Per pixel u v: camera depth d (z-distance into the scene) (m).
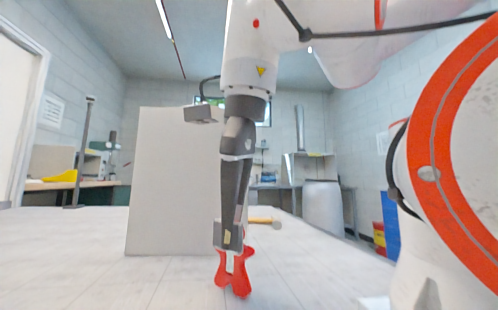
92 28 2.412
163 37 2.545
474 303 0.137
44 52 0.975
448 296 0.149
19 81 0.893
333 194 2.305
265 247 0.426
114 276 0.292
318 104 3.918
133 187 0.390
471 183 0.058
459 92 0.062
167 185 0.393
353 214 2.999
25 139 0.897
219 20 2.252
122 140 3.316
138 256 0.366
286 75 3.423
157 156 0.402
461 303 0.142
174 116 0.418
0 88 0.815
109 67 2.922
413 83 2.268
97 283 0.272
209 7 2.082
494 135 0.056
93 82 2.563
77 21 2.237
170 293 0.252
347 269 0.329
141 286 0.267
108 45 2.722
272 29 0.209
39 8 1.765
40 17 1.778
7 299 0.234
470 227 0.057
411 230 0.184
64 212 0.778
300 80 3.587
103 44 2.703
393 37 0.223
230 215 0.238
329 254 0.393
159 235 0.376
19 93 0.895
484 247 0.055
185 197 0.390
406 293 0.177
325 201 2.287
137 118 3.410
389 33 0.160
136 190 0.389
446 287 0.151
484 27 0.060
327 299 0.245
